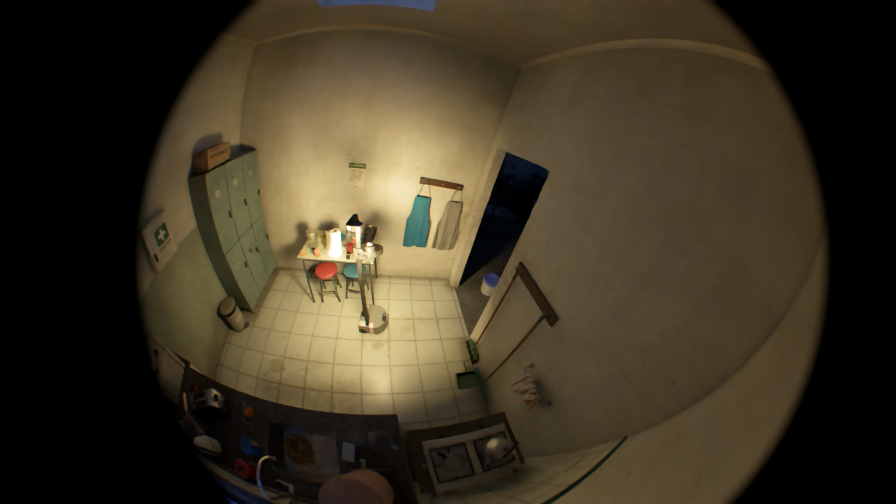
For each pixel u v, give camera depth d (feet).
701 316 1.276
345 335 5.900
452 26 2.854
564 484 1.214
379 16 1.997
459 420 5.031
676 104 1.256
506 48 3.740
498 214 21.703
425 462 2.255
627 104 2.032
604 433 2.036
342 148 5.029
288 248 6.196
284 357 3.960
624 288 2.383
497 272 12.546
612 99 2.270
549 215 3.977
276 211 5.047
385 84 4.196
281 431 1.386
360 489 0.725
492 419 3.393
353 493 0.643
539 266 4.191
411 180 6.758
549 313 3.708
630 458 1.024
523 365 4.321
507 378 4.851
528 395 3.457
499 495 1.485
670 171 1.660
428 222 7.938
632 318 2.198
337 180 5.646
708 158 1.090
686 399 1.126
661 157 1.745
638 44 1.269
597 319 2.754
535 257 4.334
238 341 2.977
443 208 7.939
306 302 6.030
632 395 1.879
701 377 1.055
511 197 24.361
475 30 2.974
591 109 2.749
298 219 5.751
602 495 0.656
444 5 1.842
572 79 3.018
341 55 2.817
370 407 4.347
